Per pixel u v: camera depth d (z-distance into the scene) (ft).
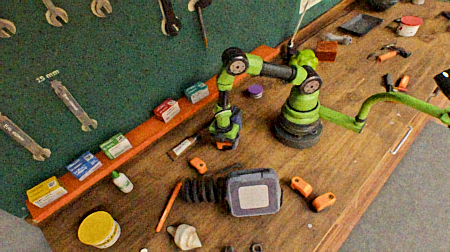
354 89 3.794
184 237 2.414
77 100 2.388
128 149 2.840
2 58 1.838
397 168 6.008
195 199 2.637
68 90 2.283
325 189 2.780
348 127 2.781
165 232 2.643
